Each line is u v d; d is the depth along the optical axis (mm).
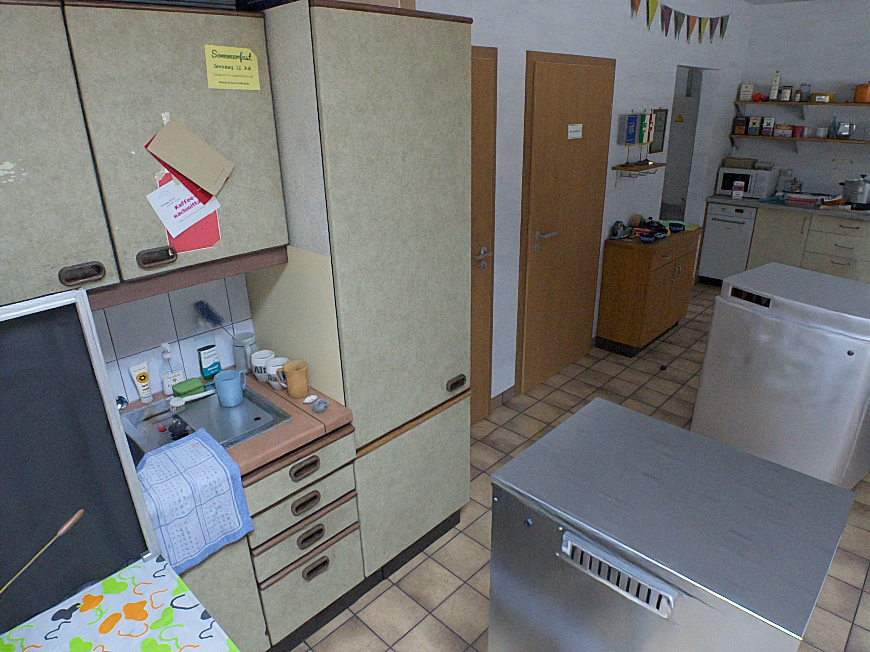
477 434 3190
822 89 4816
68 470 1118
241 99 1476
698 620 814
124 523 1244
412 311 1844
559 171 3247
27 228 1198
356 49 1431
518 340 3425
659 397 3525
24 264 1211
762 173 5025
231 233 1556
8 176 1147
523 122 2939
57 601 1158
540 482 1028
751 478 1017
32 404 1043
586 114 3304
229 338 2011
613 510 951
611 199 3873
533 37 2820
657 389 3622
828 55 4707
